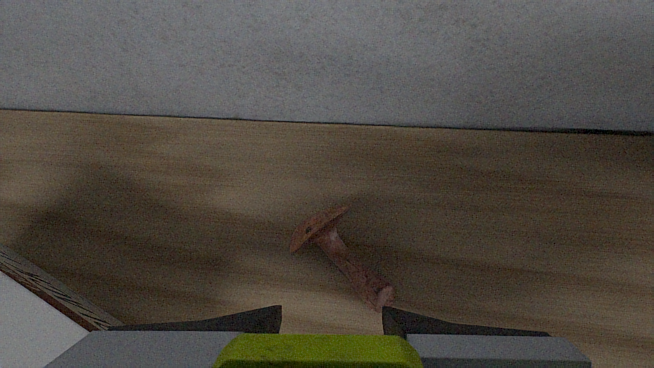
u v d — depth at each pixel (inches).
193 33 8.47
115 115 10.87
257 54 8.79
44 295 6.05
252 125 10.41
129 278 8.70
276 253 8.74
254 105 10.30
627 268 8.11
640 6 7.00
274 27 8.12
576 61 8.11
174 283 8.58
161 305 8.38
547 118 9.63
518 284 8.10
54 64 9.75
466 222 8.78
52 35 8.95
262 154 9.97
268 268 8.60
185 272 8.68
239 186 9.58
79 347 3.76
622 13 7.14
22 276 6.53
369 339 2.88
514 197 8.98
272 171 9.72
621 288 7.94
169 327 4.38
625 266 8.13
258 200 9.38
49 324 5.56
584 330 7.64
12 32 9.00
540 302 7.92
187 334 4.00
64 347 5.40
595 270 8.13
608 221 8.59
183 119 10.65
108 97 10.63
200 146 10.20
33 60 9.71
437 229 8.75
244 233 9.01
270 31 8.22
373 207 9.10
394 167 9.54
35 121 10.94
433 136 9.88
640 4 6.97
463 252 8.48
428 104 9.61
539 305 7.89
